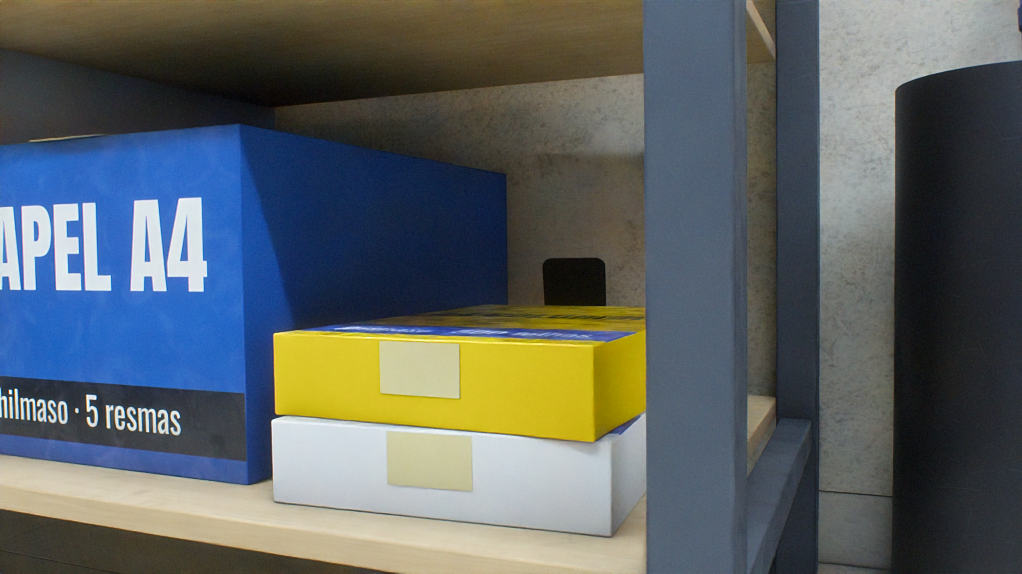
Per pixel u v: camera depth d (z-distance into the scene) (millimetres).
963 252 667
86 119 854
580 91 1017
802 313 864
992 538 659
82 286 625
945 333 682
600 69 903
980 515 664
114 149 608
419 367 502
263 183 587
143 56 812
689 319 376
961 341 671
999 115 645
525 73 919
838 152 910
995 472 656
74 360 632
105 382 620
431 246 808
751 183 946
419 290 788
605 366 475
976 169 658
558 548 448
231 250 571
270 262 595
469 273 883
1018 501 648
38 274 642
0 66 767
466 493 490
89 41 750
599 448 463
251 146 576
